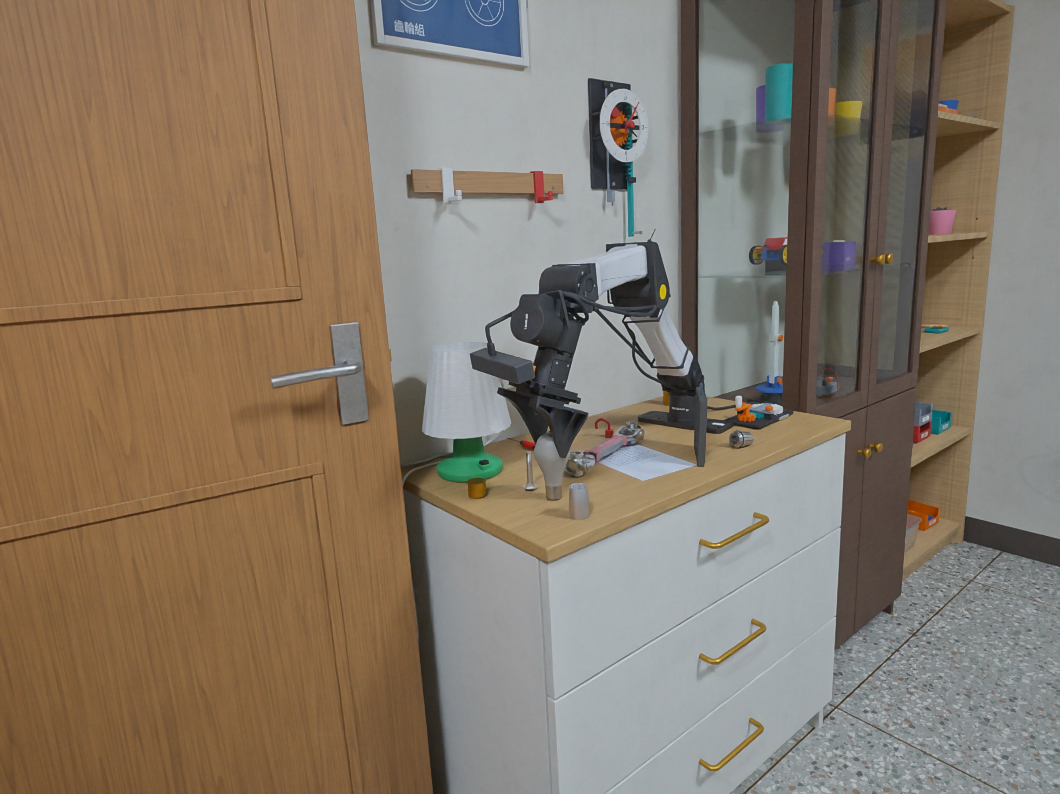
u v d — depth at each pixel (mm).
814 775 1446
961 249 2281
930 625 1963
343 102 924
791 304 1477
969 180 2228
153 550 890
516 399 1026
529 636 970
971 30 2151
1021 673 1736
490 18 1250
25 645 832
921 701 1653
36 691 846
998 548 2385
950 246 2305
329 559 1015
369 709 1096
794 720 1445
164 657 919
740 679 1275
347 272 964
